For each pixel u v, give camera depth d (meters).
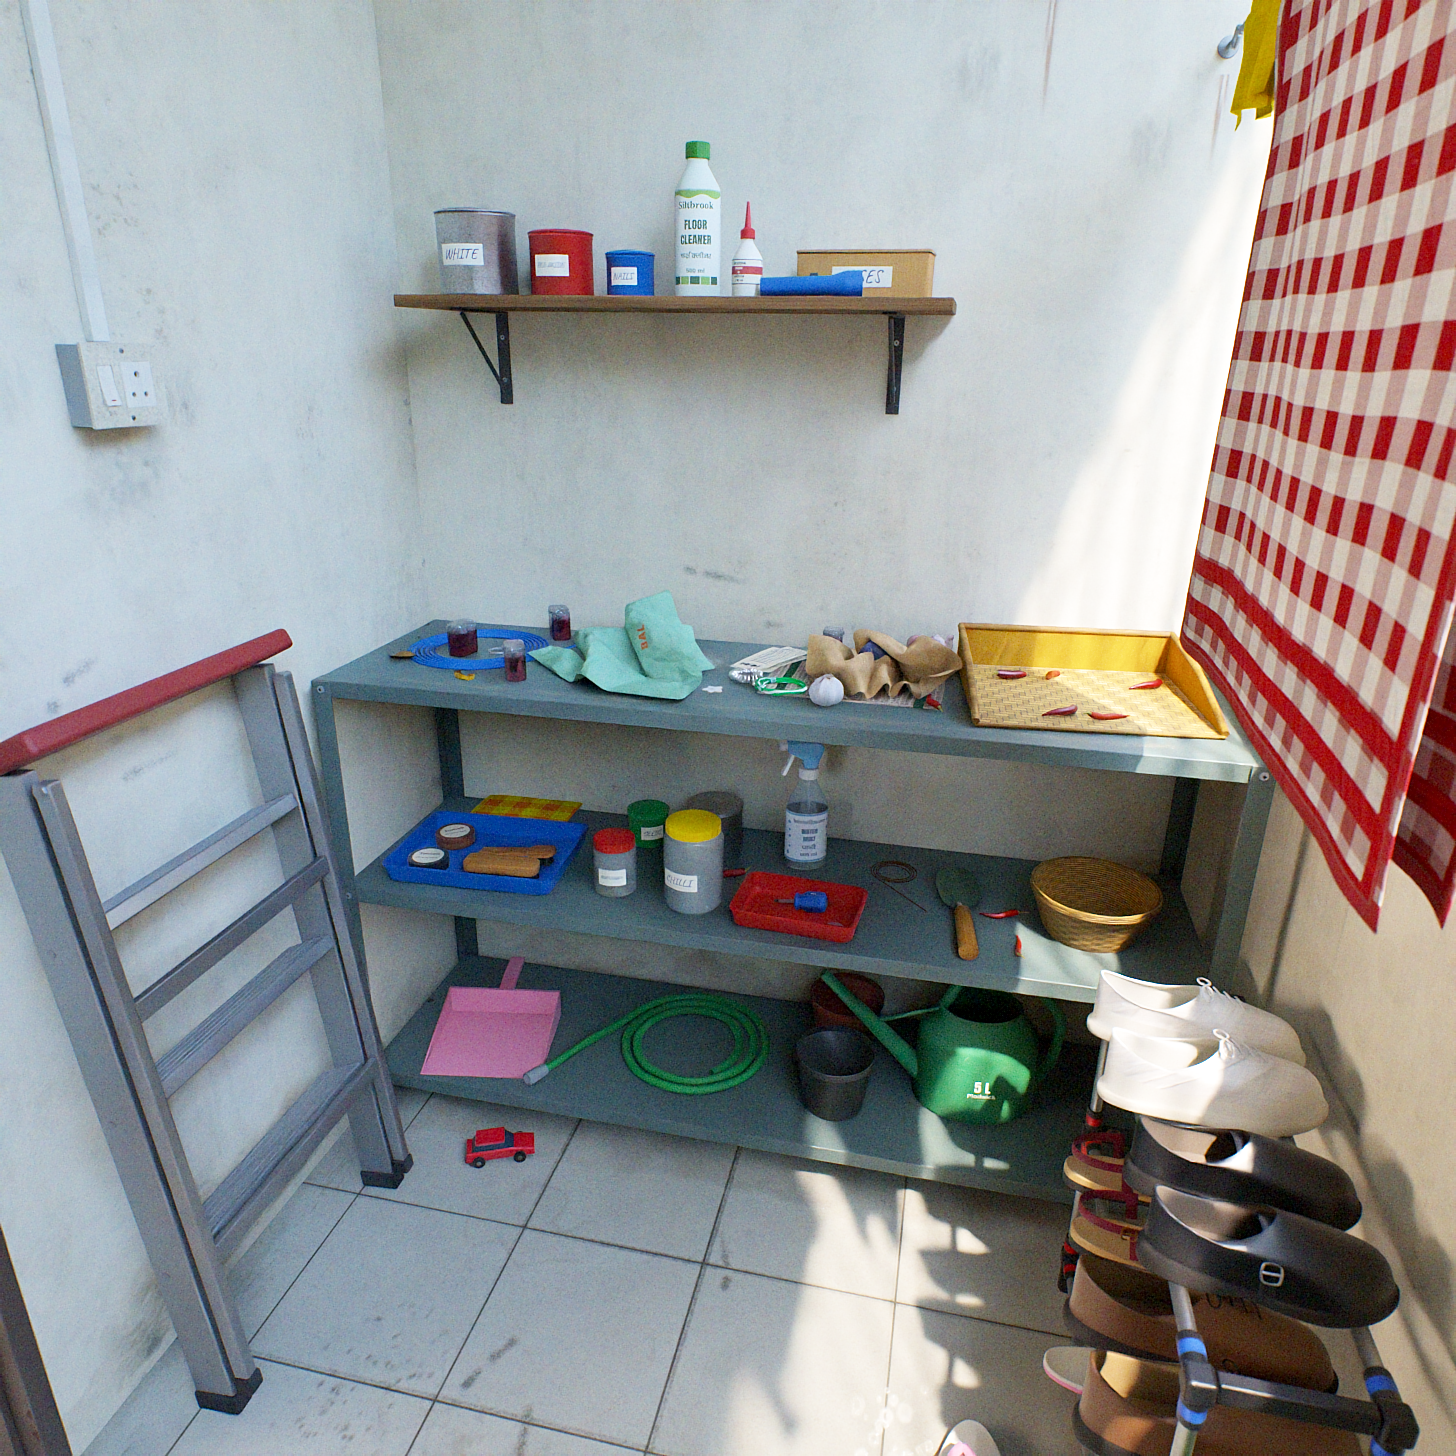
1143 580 1.685
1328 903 1.306
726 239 1.648
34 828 1.083
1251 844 1.369
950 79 1.505
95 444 1.199
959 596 1.760
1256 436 1.060
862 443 1.709
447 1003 2.003
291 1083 1.692
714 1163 1.803
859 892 1.694
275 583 1.538
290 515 1.558
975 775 1.864
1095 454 1.636
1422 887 0.689
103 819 1.261
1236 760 1.348
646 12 1.563
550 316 1.751
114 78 1.179
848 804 1.939
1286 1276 0.900
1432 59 0.691
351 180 1.630
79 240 1.140
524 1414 1.376
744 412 1.734
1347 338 0.804
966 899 1.717
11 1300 1.193
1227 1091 1.115
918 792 1.900
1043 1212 1.711
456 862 1.825
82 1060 1.192
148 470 1.280
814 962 1.588
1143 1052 1.185
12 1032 1.162
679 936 1.627
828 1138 1.729
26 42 1.070
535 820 1.917
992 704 1.533
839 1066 1.851
